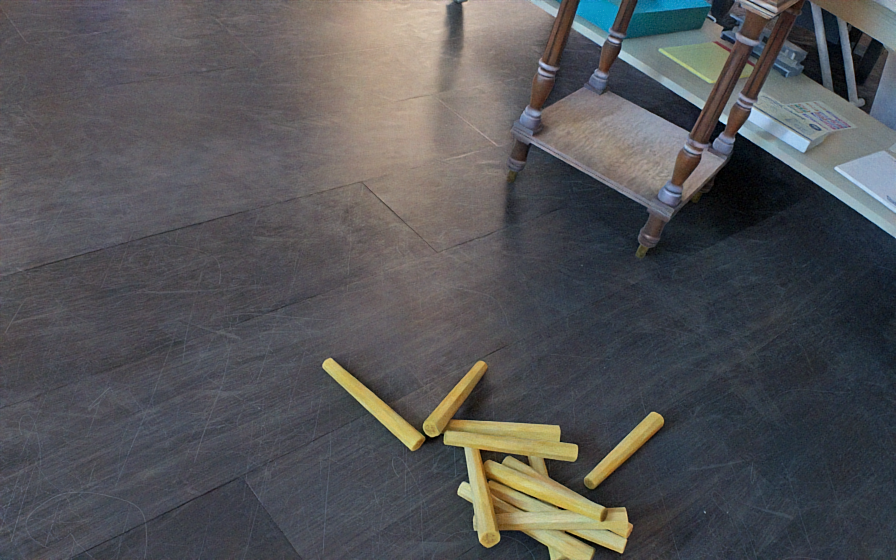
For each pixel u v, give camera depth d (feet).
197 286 3.138
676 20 5.535
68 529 2.261
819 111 5.170
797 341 3.814
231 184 3.695
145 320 2.941
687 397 3.321
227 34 4.837
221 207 3.548
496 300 3.508
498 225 3.961
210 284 3.164
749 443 3.200
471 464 2.684
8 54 4.116
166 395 2.707
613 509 2.486
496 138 4.641
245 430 2.674
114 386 2.683
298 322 3.116
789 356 3.707
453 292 3.480
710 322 3.762
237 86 4.390
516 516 2.507
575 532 2.549
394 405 2.909
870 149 4.906
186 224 3.404
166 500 2.412
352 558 2.412
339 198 3.816
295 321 3.117
